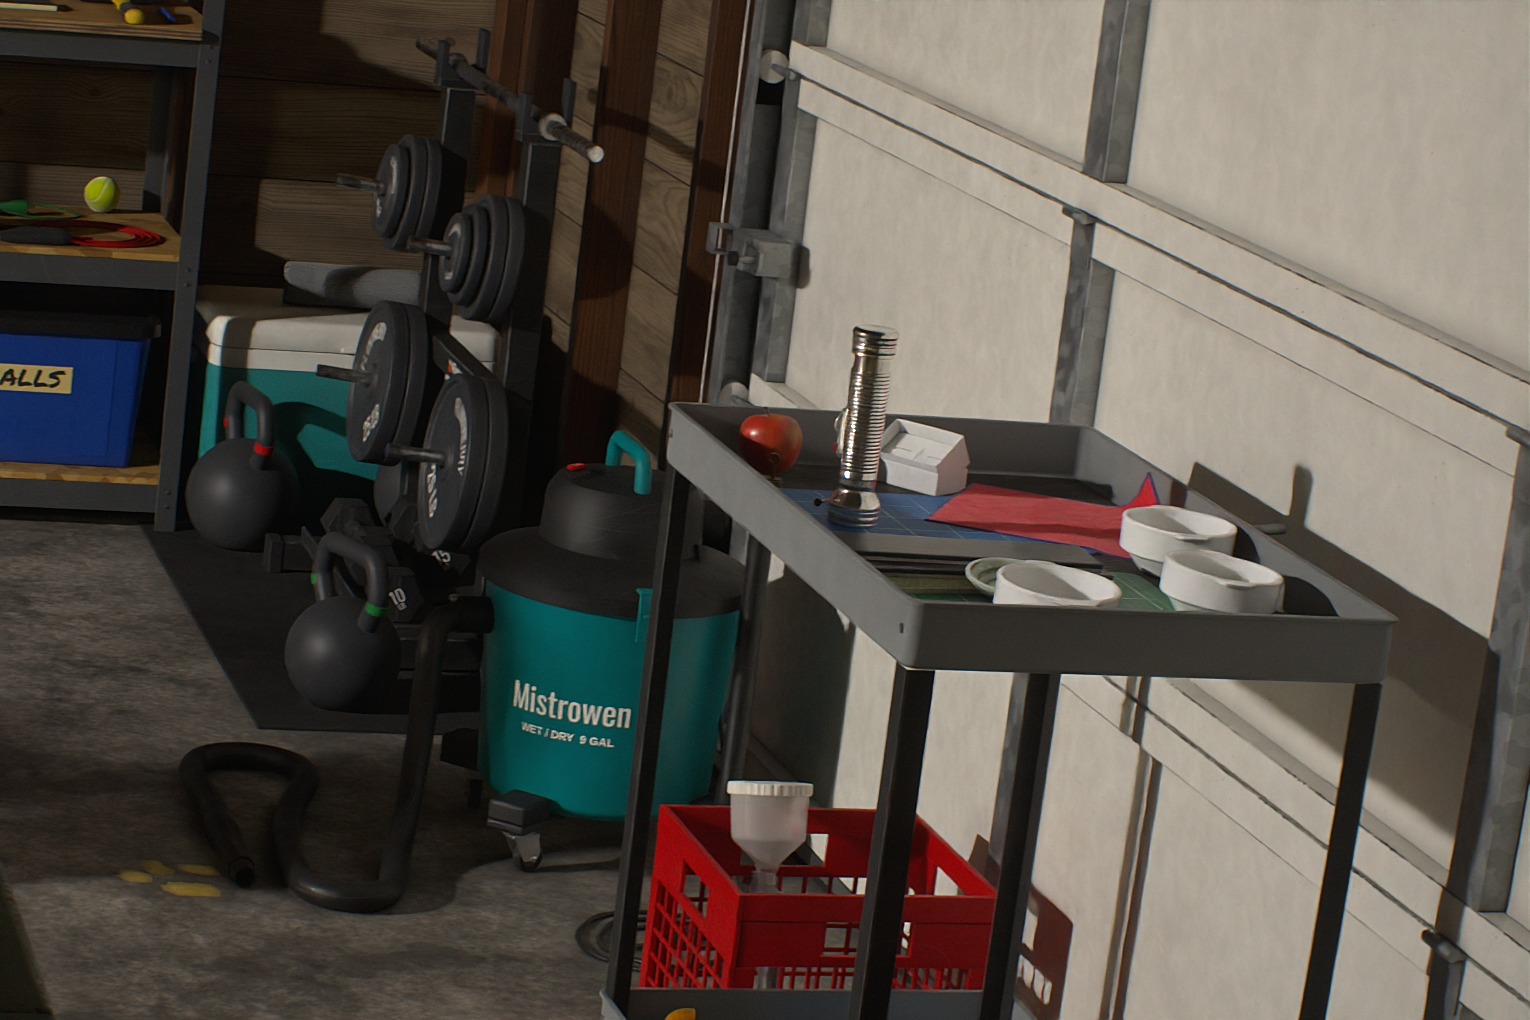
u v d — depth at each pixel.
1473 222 3.816
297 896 5.188
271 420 6.809
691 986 4.906
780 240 5.710
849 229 5.558
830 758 5.534
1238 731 4.214
